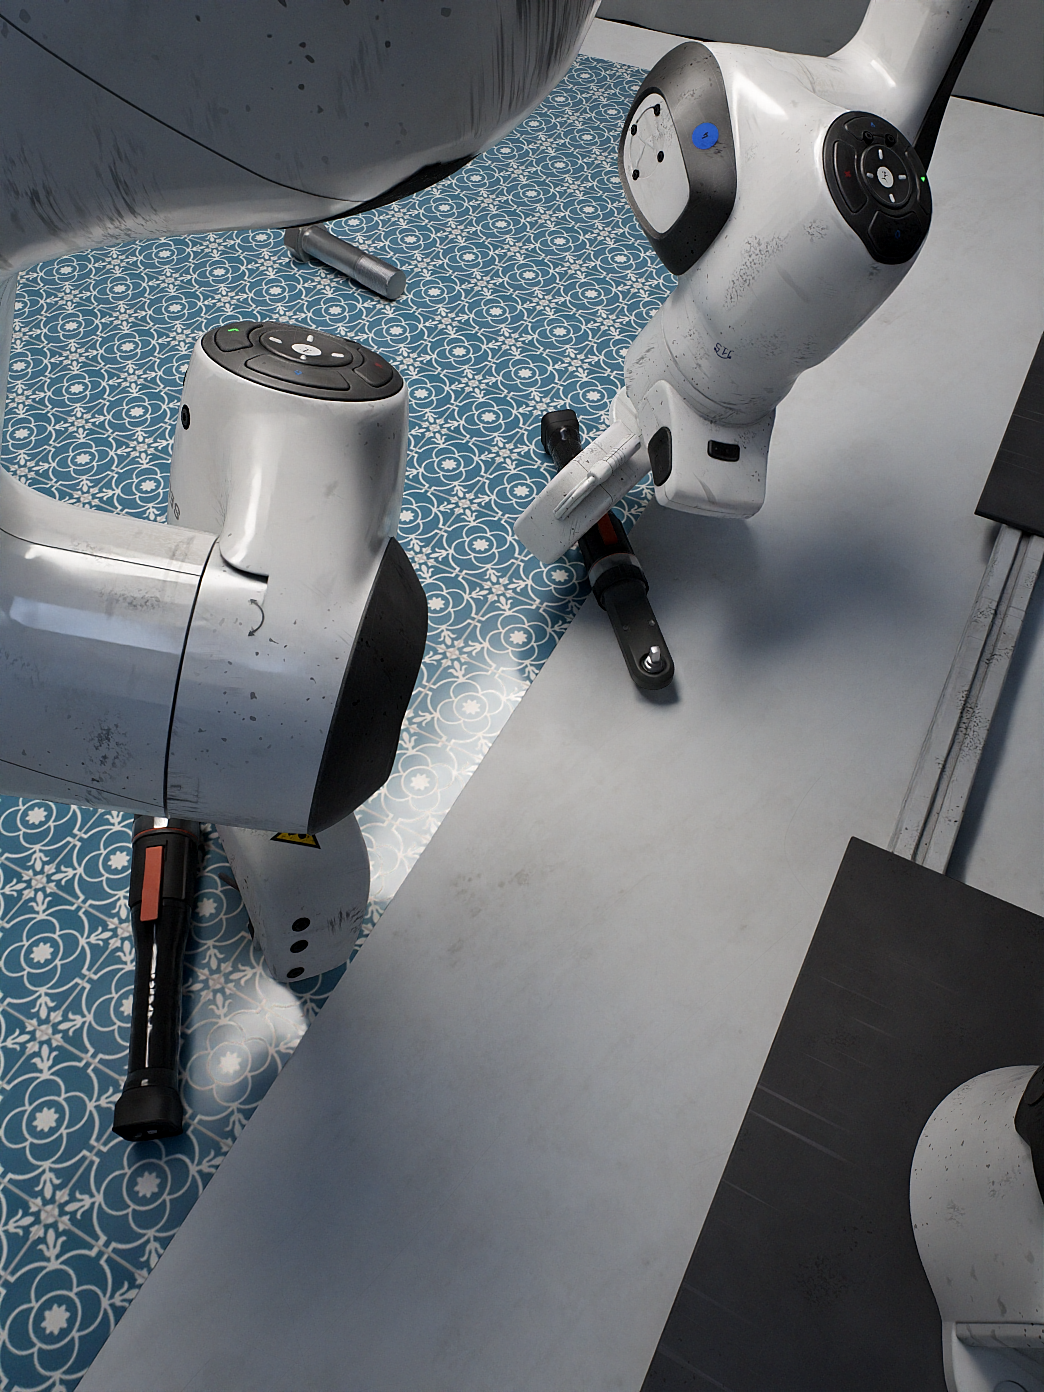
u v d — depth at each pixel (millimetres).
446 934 576
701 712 664
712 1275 446
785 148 480
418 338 893
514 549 747
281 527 317
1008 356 880
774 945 572
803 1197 464
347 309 918
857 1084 493
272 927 446
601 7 1266
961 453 809
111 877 595
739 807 623
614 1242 486
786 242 482
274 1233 488
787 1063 499
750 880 595
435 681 677
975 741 615
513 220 1004
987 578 693
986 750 647
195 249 974
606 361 875
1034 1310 373
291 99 161
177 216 186
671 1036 543
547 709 665
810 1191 466
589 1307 471
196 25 152
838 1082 494
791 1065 498
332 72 158
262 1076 530
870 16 549
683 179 513
